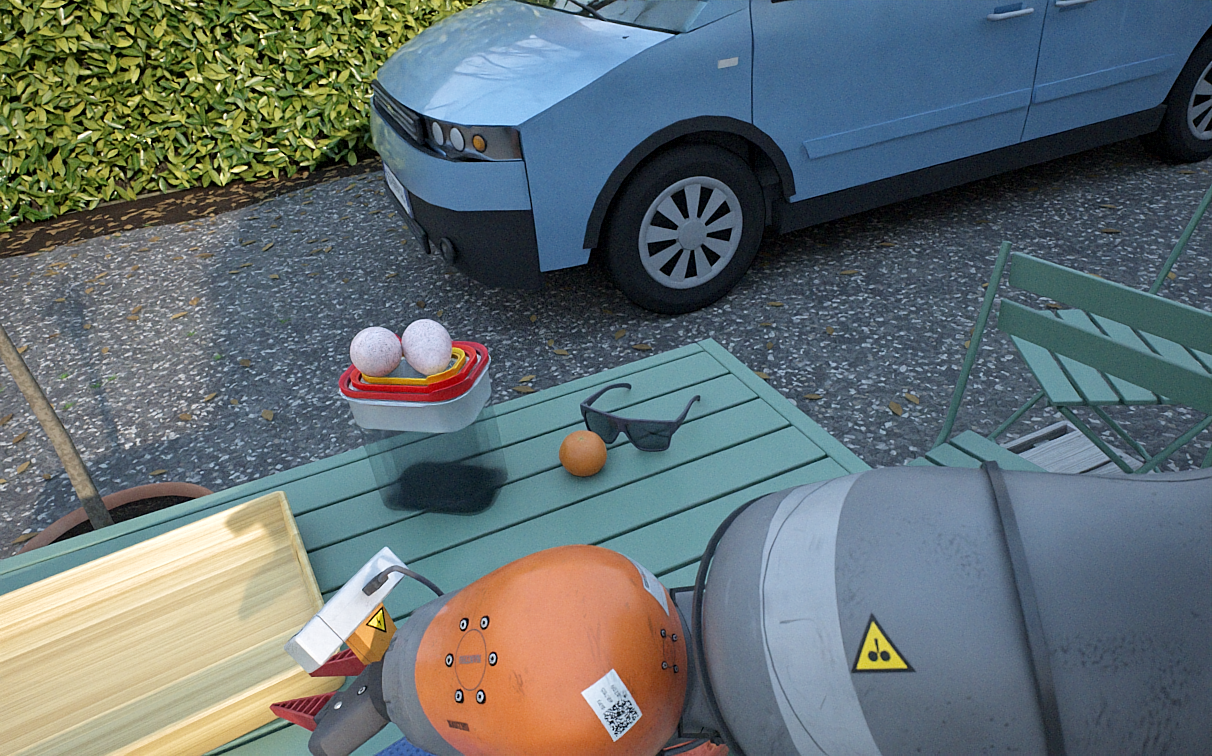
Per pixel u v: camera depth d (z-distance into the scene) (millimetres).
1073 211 3486
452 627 456
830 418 2380
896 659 279
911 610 280
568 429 1181
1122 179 3742
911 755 283
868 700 285
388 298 3432
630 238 2766
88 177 4905
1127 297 1233
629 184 2702
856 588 294
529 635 405
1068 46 3128
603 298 3220
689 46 2508
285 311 3426
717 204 2852
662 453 1109
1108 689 271
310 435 2586
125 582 974
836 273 3201
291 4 4727
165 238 4414
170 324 3433
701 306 3025
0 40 4413
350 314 3334
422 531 1022
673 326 2962
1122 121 3464
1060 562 285
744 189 2862
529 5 3244
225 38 4841
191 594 957
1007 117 3172
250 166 5194
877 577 291
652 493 1039
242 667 855
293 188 4975
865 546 301
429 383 956
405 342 969
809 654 300
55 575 939
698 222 2842
